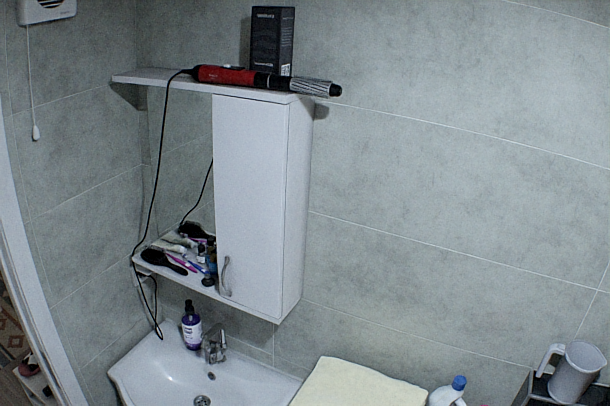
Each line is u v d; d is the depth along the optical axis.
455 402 1.093
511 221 0.958
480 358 1.136
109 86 1.202
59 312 1.197
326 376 1.223
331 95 0.911
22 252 1.014
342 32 0.966
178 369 1.565
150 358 1.546
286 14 0.944
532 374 1.048
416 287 1.142
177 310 1.665
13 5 0.800
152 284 1.630
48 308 1.150
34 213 1.049
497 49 0.828
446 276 1.090
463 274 1.066
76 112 1.112
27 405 1.997
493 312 1.066
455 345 1.157
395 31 0.912
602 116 0.770
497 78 0.853
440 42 0.879
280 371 1.525
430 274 1.109
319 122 1.084
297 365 1.475
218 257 1.206
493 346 1.103
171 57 1.206
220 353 1.513
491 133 0.906
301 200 1.139
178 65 1.206
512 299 1.028
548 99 0.817
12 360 2.278
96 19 1.070
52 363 1.168
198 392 1.539
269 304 1.189
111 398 1.493
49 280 1.141
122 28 1.175
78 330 1.288
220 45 1.119
